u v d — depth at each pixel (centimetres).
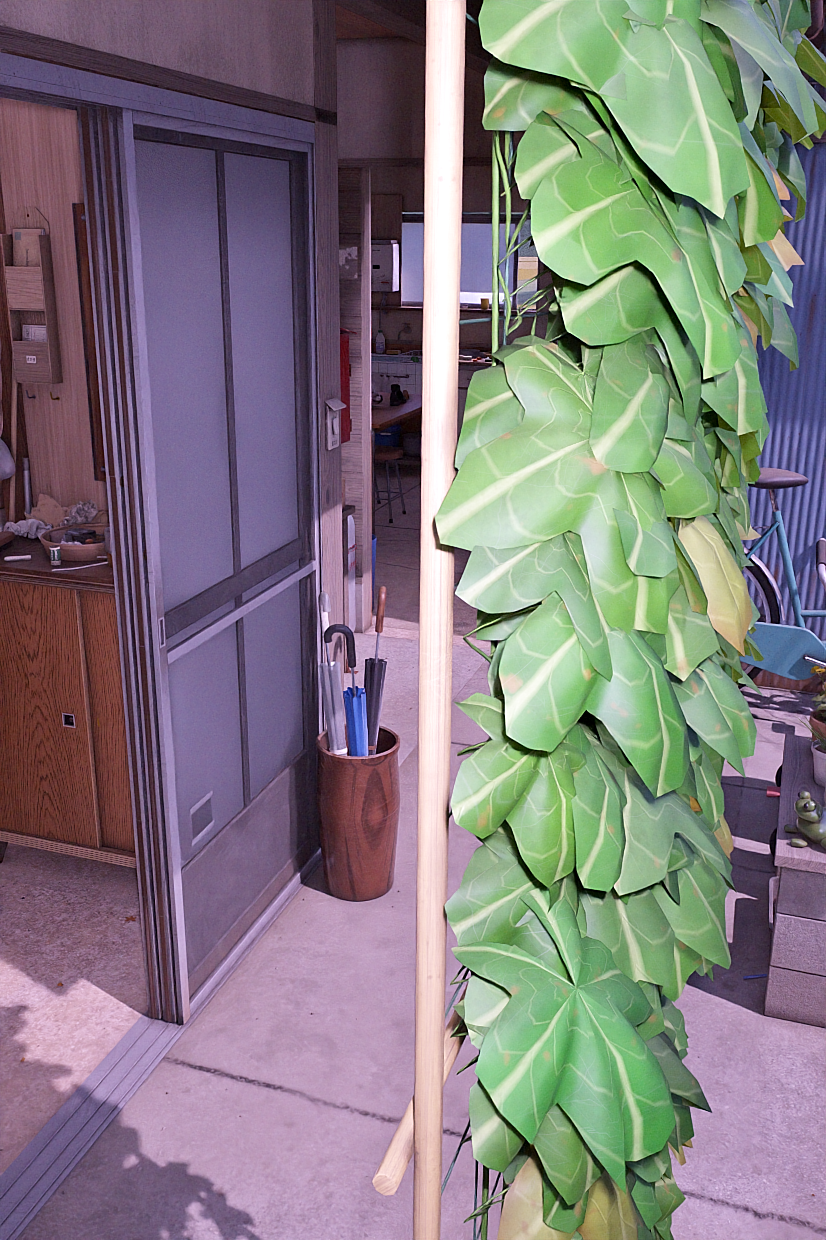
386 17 316.5
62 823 314.9
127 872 325.2
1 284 314.8
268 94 248.8
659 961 61.6
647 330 54.8
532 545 50.0
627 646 50.7
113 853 311.5
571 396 51.5
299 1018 265.5
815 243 409.0
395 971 282.7
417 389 875.0
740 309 81.9
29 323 315.1
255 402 262.4
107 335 214.4
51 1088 242.9
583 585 50.1
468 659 491.2
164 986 259.8
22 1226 209.0
